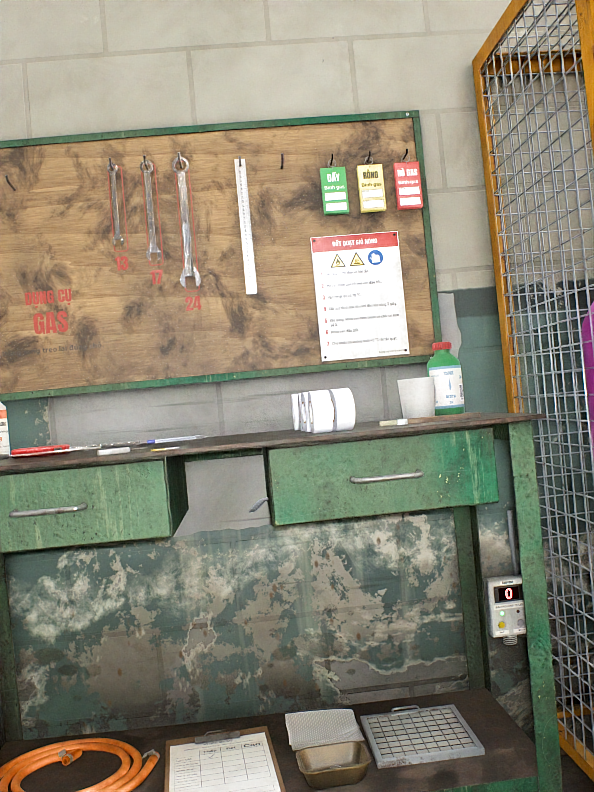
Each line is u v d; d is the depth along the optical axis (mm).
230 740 1666
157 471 1356
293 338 1837
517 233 1870
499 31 1679
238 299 1831
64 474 1346
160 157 1824
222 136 1834
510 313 1818
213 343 1825
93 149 1814
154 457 1354
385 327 1849
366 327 1846
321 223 1846
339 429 1457
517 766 1434
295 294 1839
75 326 1806
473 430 1393
